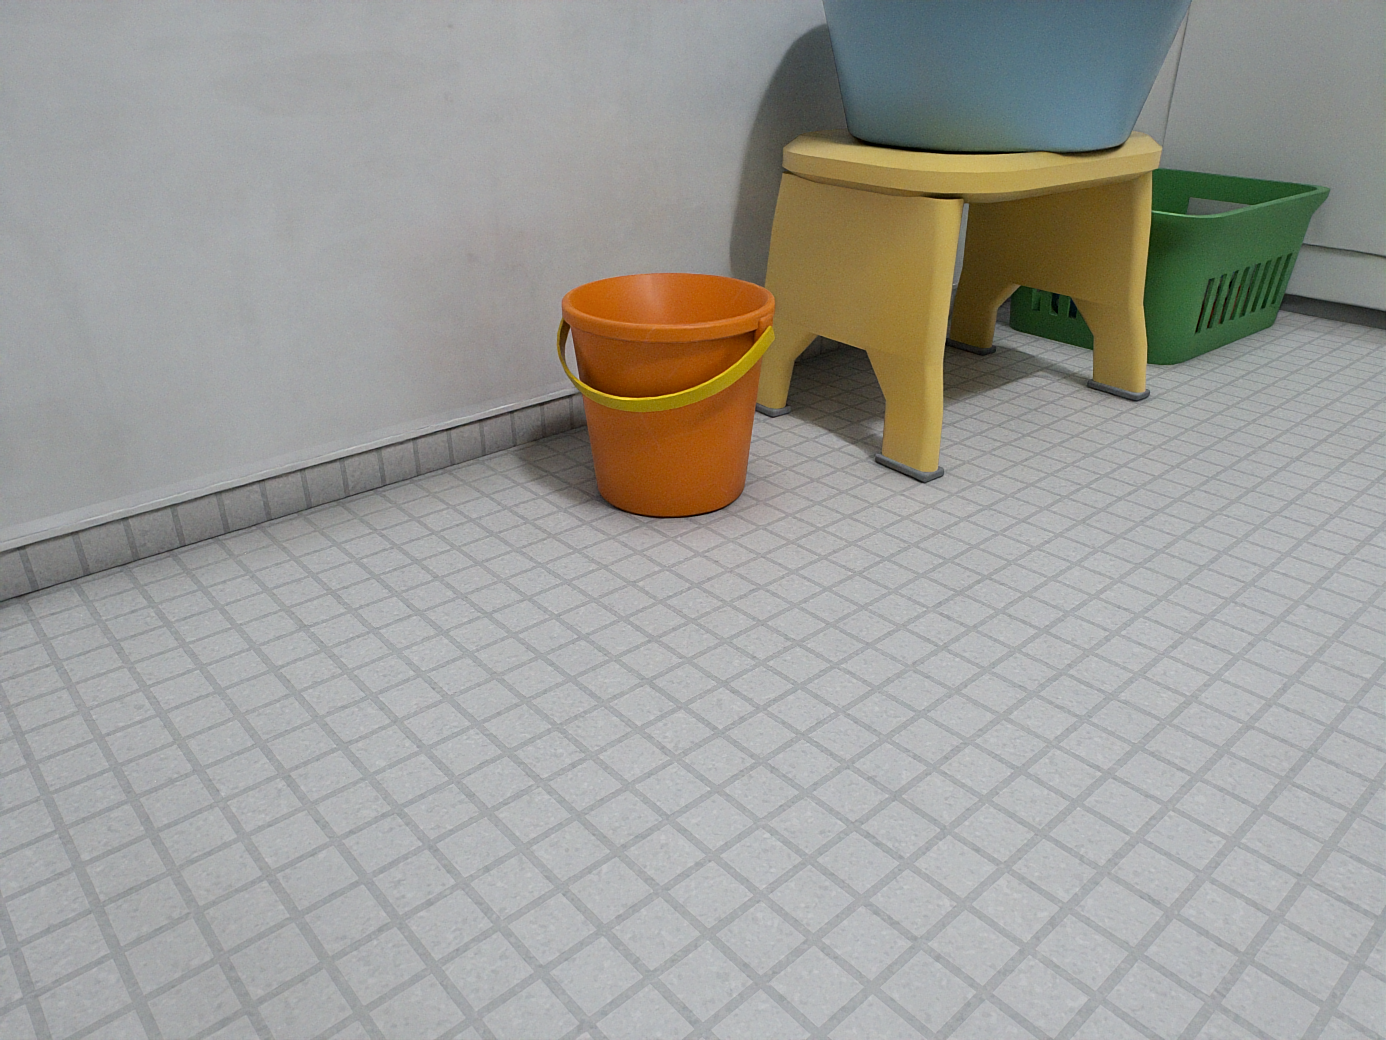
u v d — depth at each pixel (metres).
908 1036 0.304
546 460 0.695
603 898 0.351
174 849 0.372
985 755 0.419
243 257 0.551
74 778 0.406
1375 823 0.384
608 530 0.601
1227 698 0.454
